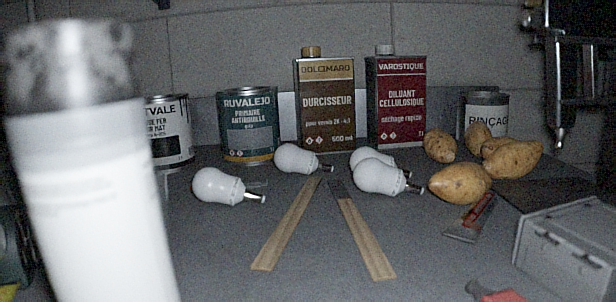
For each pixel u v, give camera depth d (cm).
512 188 43.2
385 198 44.6
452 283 26.4
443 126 77.8
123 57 14.7
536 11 33.0
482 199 36.6
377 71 63.2
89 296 14.8
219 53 76.0
